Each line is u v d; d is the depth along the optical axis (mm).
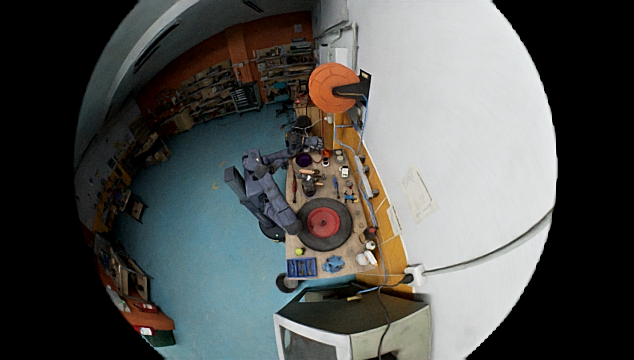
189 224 1705
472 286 96
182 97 3192
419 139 390
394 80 449
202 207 1943
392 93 492
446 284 193
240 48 2720
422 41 222
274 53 3148
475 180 178
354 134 1100
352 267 723
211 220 1793
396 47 352
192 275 1138
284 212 614
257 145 2922
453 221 242
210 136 3457
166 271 1011
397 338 133
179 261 1227
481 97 122
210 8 721
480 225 146
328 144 2052
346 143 1395
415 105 372
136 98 2207
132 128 2440
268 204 844
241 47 2704
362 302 451
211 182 2309
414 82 341
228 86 3457
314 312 406
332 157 1350
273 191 622
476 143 168
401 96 437
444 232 271
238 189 901
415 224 426
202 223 1745
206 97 3761
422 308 182
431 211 342
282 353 210
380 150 706
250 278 1280
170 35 714
